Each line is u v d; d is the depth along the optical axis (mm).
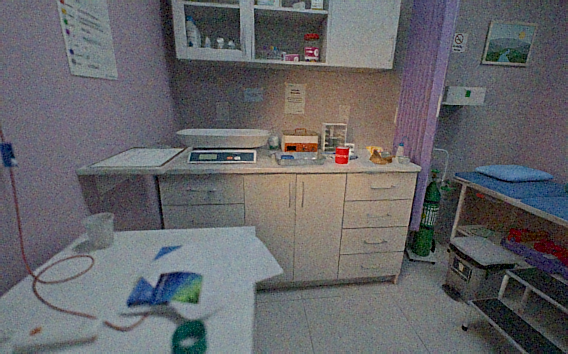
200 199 1375
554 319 1501
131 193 1087
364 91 1853
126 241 689
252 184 1389
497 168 1841
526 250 1635
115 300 491
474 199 2249
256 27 1638
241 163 1430
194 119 1755
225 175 1355
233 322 451
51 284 527
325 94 1823
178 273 526
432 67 1478
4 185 549
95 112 854
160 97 1412
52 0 680
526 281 1269
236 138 1432
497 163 2175
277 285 1674
